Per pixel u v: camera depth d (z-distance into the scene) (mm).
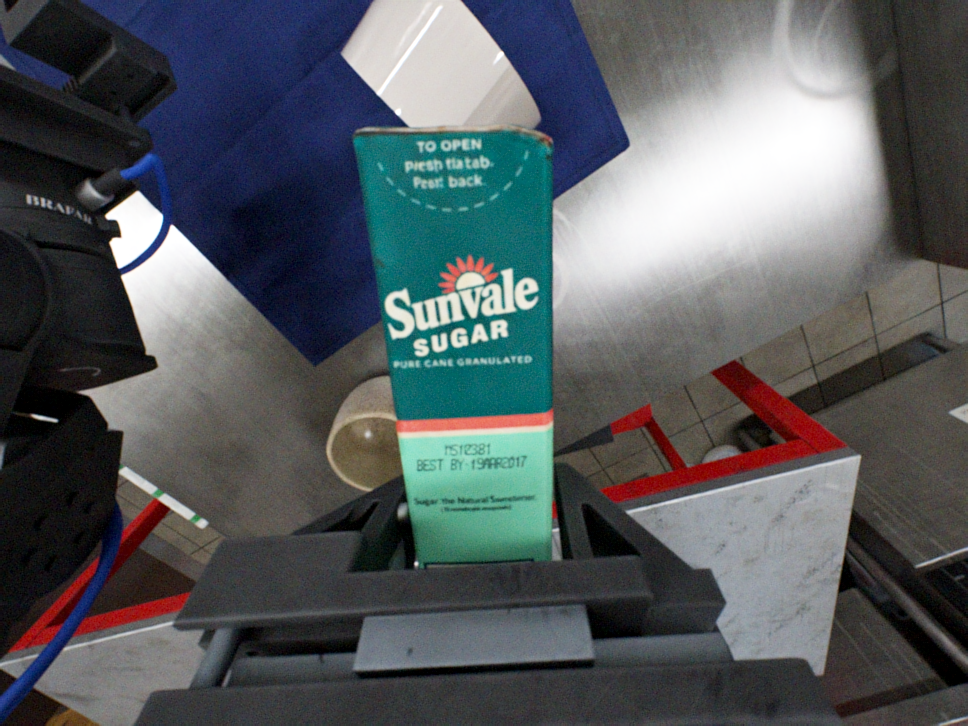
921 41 232
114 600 1802
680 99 255
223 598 74
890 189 285
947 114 240
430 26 161
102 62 172
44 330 148
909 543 907
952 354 1163
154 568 1710
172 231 282
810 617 532
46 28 160
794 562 475
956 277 1212
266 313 311
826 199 286
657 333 332
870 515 987
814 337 1292
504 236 79
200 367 332
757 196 284
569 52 241
